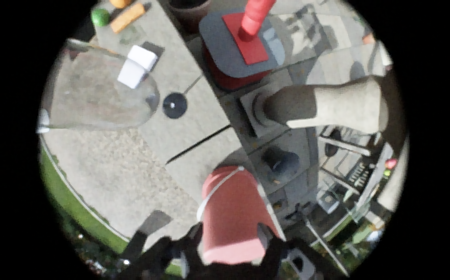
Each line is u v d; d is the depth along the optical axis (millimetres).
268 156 850
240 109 784
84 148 594
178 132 244
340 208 1146
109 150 648
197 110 234
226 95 743
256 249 110
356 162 1358
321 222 1212
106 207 839
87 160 632
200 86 219
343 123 189
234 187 199
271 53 418
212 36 370
